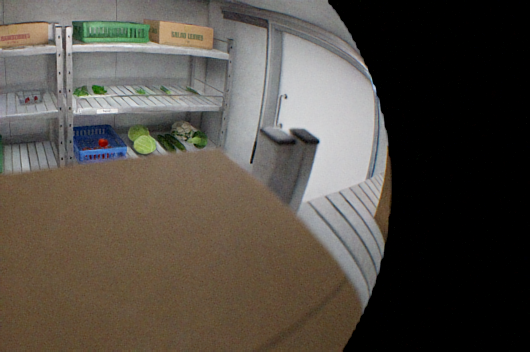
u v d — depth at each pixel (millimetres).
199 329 82
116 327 86
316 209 328
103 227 125
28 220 129
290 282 92
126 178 156
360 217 303
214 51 1708
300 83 1386
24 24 1524
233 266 104
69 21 1905
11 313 89
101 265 108
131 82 2205
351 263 229
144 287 99
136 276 103
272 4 1017
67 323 87
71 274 104
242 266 103
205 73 2281
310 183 1451
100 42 1656
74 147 2057
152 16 1975
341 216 307
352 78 889
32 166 1976
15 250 114
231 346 75
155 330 84
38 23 1539
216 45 2043
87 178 156
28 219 129
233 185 151
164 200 140
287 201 294
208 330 82
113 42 1672
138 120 2392
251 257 107
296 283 91
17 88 2068
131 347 79
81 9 1872
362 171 970
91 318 89
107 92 2026
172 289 97
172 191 146
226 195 143
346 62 892
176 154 179
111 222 128
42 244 117
